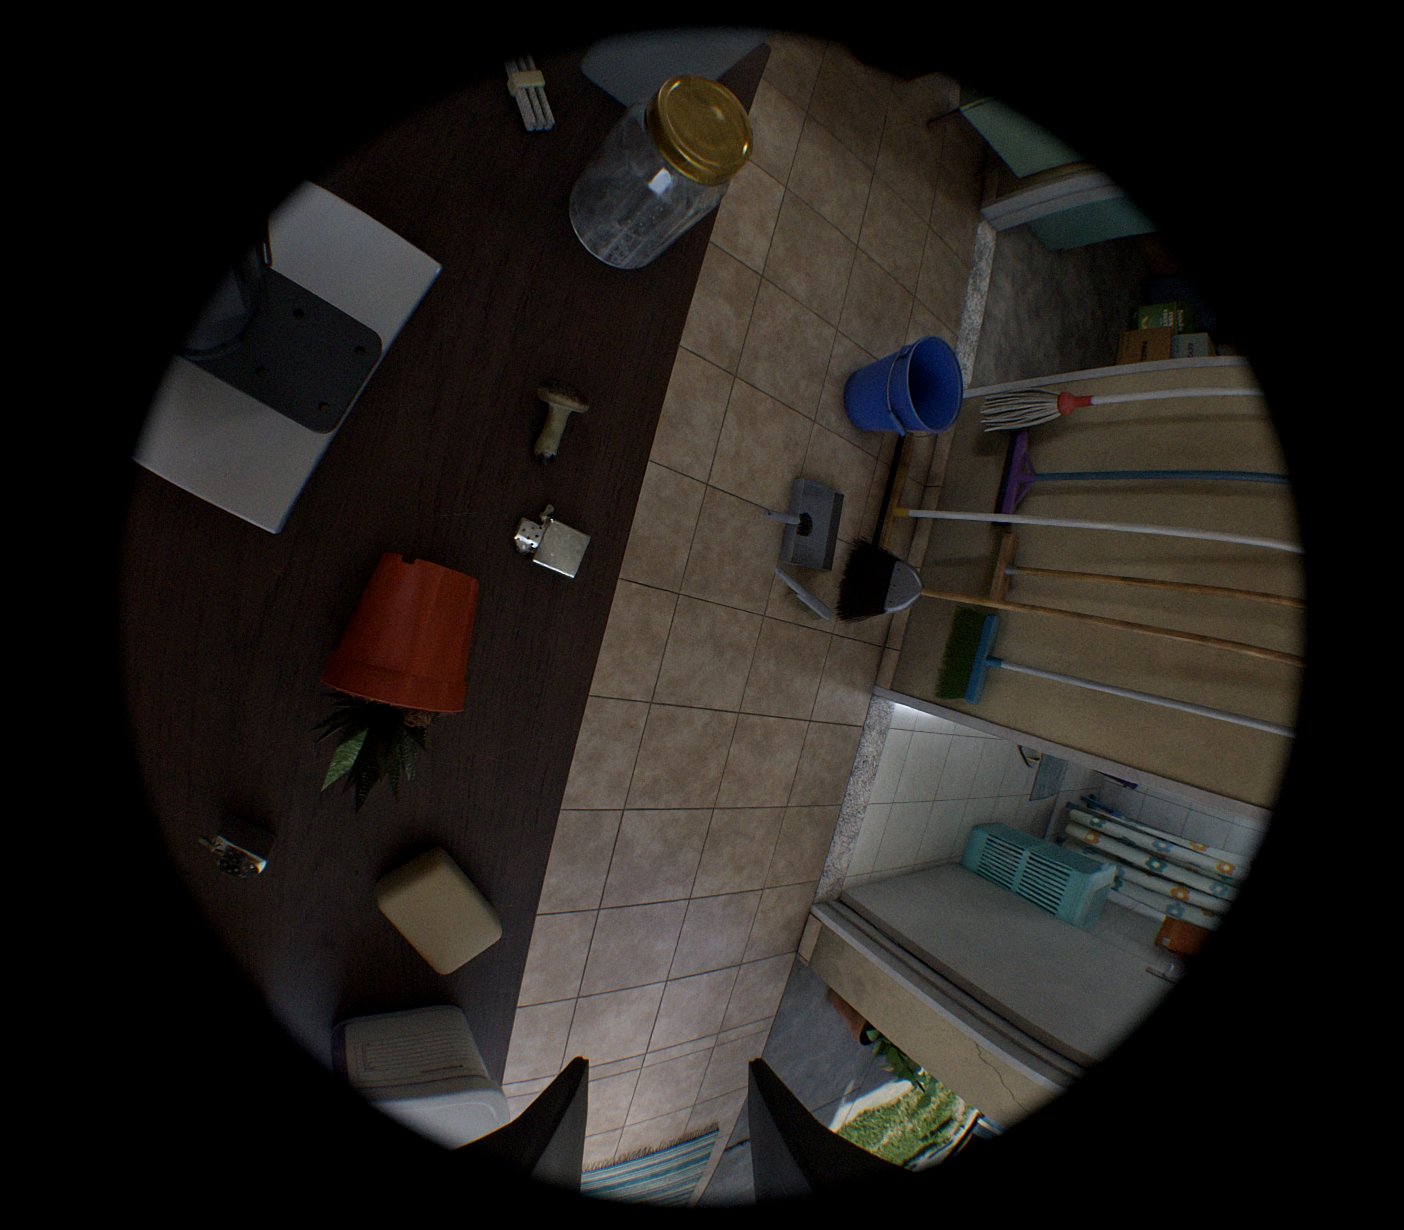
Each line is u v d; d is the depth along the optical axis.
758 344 1.361
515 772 0.396
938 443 1.800
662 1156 1.668
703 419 1.308
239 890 0.298
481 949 0.368
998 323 1.946
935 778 2.147
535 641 0.389
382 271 0.285
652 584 1.303
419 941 0.342
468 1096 0.299
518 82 0.295
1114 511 1.296
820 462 1.541
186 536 0.262
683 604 1.360
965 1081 1.252
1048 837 3.037
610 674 1.279
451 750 0.367
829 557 1.613
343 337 0.274
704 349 1.279
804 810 1.740
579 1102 0.078
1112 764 1.188
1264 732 0.927
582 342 0.373
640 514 1.257
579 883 1.320
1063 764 2.925
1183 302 2.436
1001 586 1.461
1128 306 2.698
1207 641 0.993
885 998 1.528
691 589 1.367
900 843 2.086
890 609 1.525
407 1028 0.349
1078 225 1.885
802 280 1.405
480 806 0.385
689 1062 1.655
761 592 1.496
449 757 0.367
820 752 1.737
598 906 1.362
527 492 0.369
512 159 0.321
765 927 1.734
